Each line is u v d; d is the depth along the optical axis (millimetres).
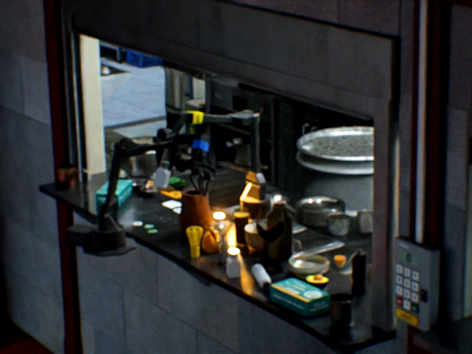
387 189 4018
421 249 3871
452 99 3741
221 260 4817
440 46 3699
